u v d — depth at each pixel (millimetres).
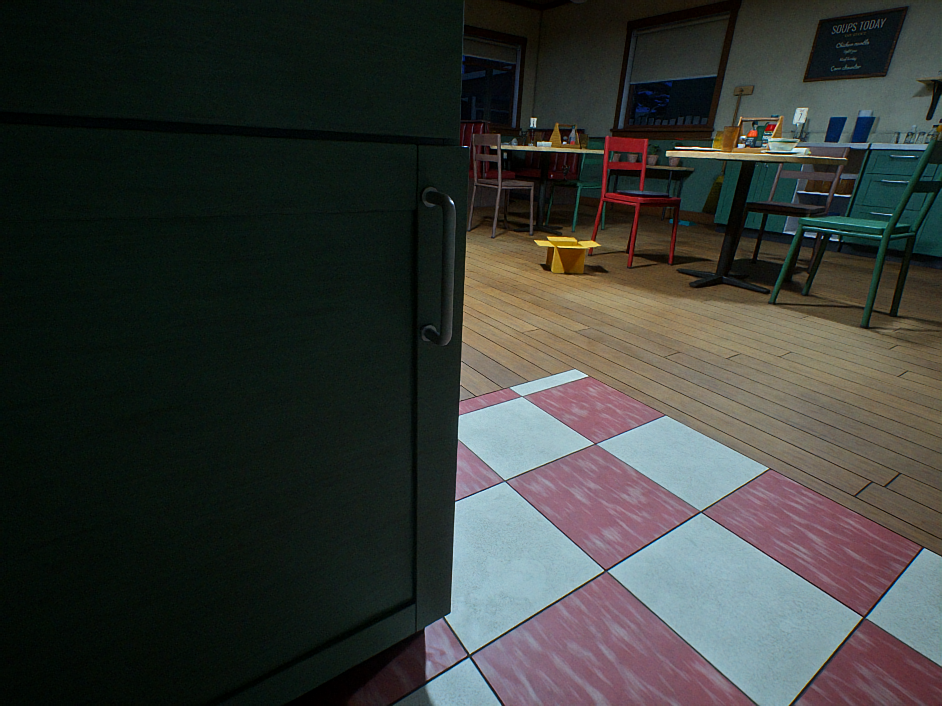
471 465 1176
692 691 700
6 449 331
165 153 319
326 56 353
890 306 2720
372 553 558
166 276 349
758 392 1623
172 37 301
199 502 421
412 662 721
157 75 304
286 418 440
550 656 739
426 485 559
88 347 338
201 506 423
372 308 451
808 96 4750
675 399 1549
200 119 324
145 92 303
